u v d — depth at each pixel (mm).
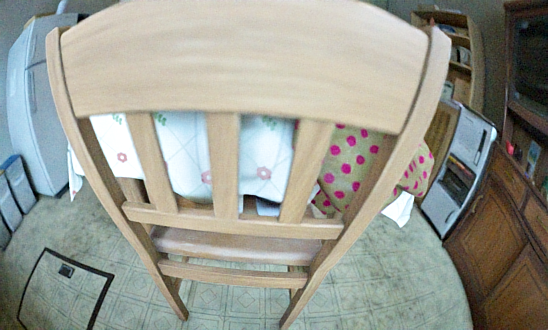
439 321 475
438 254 822
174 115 308
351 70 120
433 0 598
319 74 125
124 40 108
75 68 117
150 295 656
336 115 146
